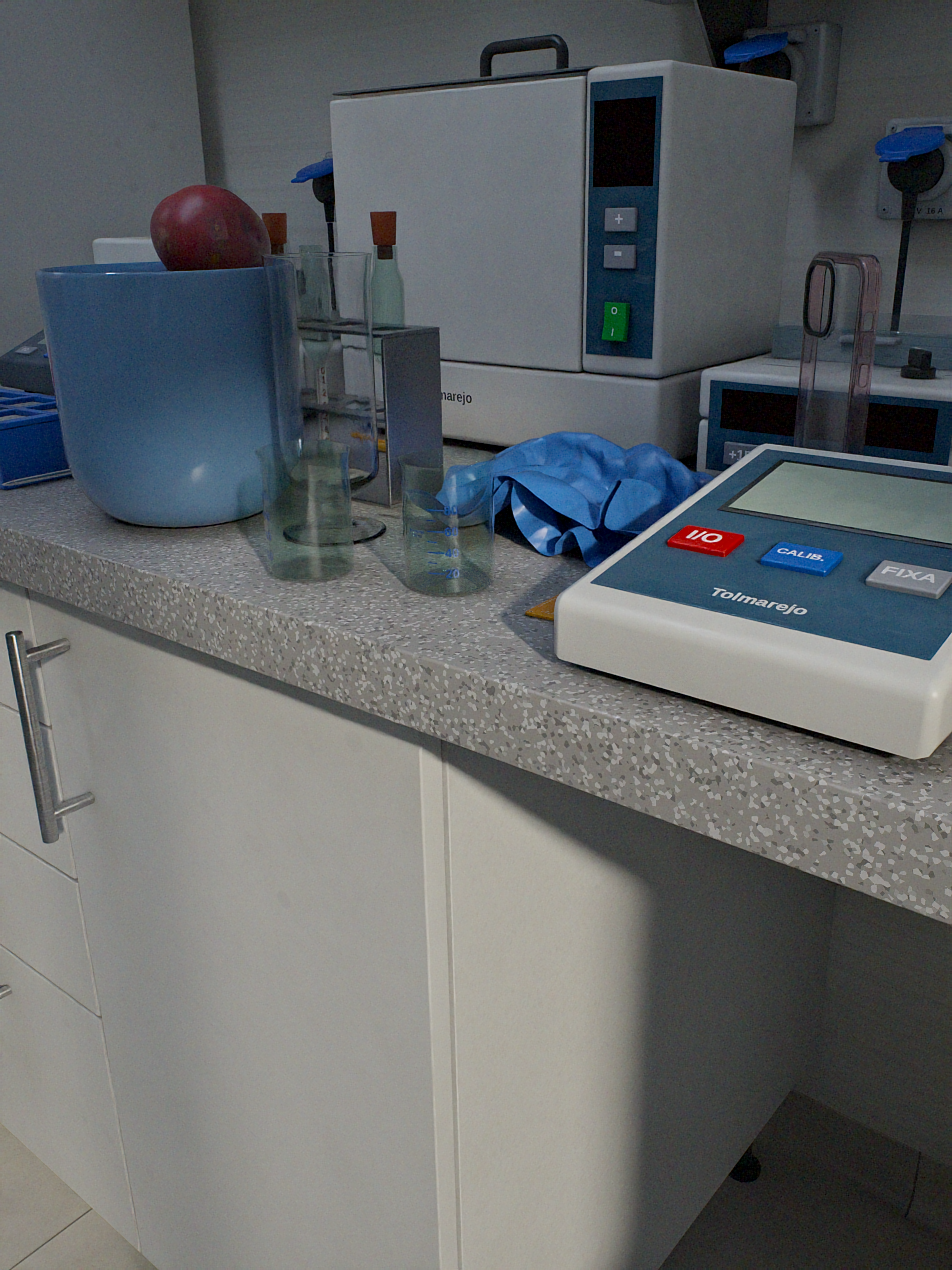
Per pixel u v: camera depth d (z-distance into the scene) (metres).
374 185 0.923
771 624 0.440
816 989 1.253
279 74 1.411
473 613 0.568
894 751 0.405
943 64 0.934
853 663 0.409
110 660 0.778
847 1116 1.315
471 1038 0.697
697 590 0.472
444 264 0.901
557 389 0.866
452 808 0.627
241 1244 0.920
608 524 0.629
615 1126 0.900
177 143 1.453
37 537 0.714
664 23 1.076
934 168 0.885
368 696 0.547
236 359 0.674
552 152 0.808
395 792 0.619
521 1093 0.764
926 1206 1.276
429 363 0.765
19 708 0.793
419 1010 0.665
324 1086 0.761
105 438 0.678
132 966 0.899
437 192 0.884
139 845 0.831
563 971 0.773
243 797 0.720
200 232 0.702
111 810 0.843
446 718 0.516
